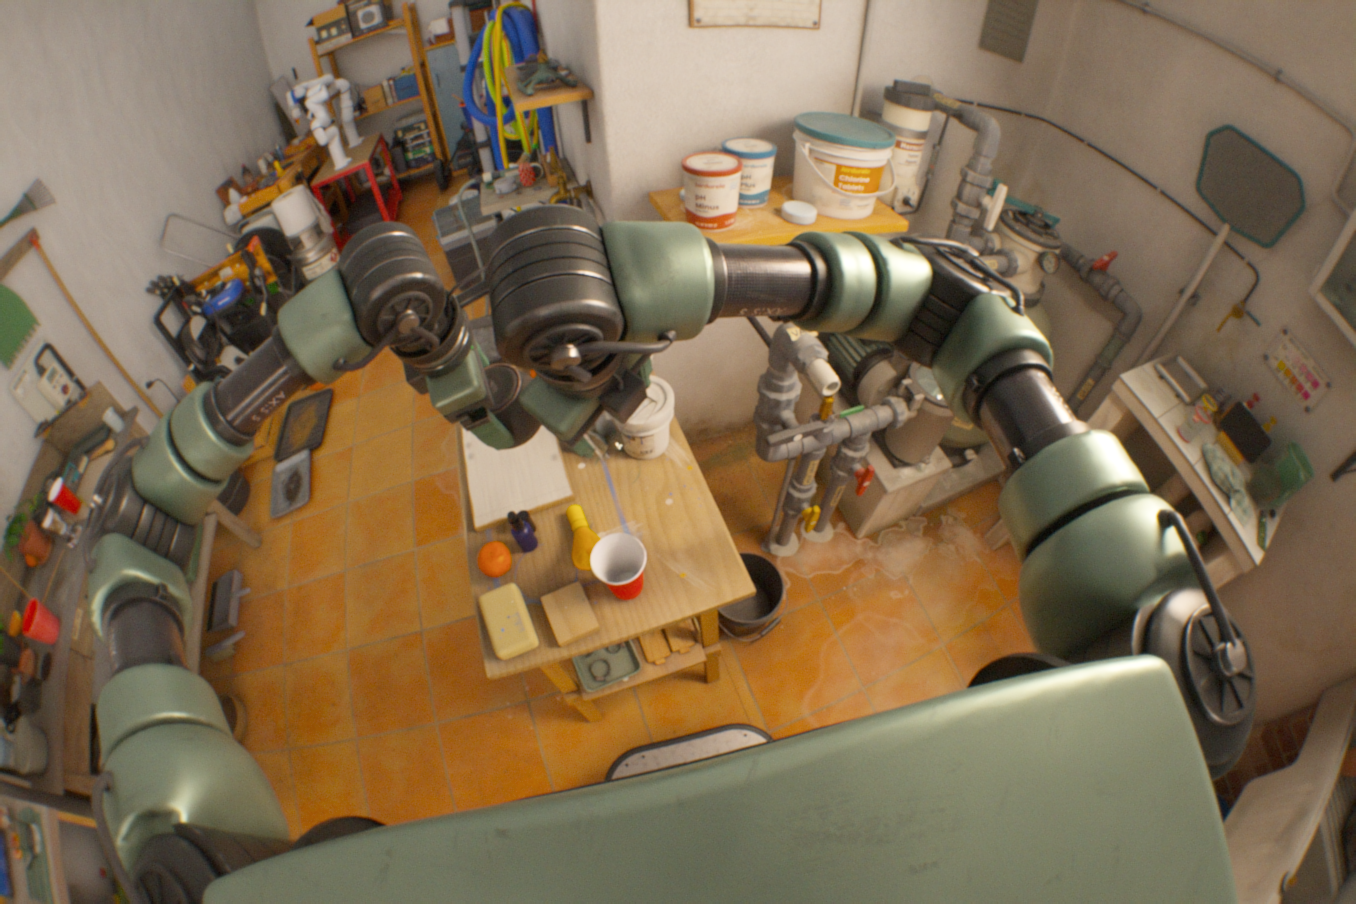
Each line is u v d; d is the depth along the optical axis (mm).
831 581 1547
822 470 1755
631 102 847
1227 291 762
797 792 82
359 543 1592
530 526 794
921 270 308
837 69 895
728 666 1387
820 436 1118
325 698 1234
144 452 205
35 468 604
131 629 149
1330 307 407
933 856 72
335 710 1216
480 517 811
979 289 303
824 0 741
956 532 1646
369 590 1484
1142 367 937
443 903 64
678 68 812
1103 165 1002
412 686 1300
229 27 1502
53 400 703
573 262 217
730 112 930
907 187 1015
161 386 1445
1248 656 112
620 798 82
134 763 88
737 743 1031
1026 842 70
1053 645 203
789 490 1332
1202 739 101
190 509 239
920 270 307
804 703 1315
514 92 900
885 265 298
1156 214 901
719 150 1004
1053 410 244
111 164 869
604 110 845
